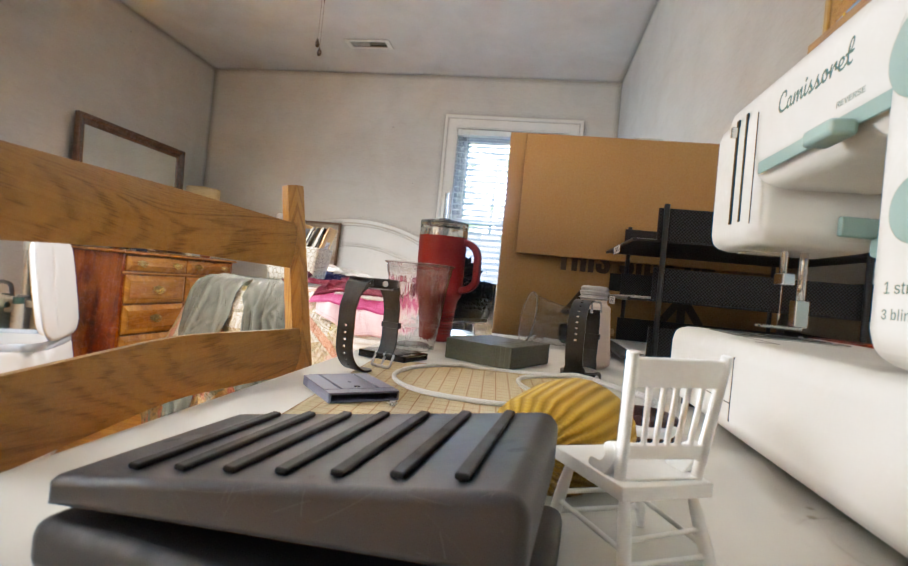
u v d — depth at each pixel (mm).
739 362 344
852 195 394
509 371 577
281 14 3226
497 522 112
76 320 2007
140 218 371
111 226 342
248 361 494
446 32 3266
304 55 3824
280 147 4154
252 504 129
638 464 191
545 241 1036
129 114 3411
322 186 4094
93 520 149
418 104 3992
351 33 3400
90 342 2863
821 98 318
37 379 275
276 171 4155
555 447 186
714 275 701
